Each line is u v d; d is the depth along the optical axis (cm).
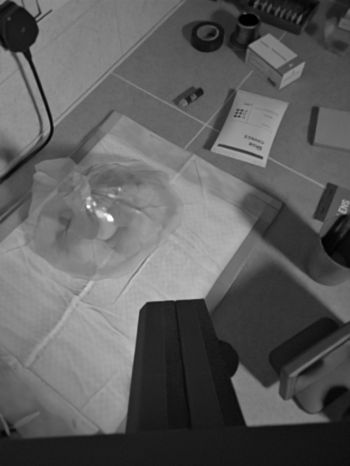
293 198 62.8
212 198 62.9
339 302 55.2
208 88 73.9
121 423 49.0
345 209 61.0
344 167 64.8
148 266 58.3
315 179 64.1
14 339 54.1
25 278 58.0
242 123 66.7
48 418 50.5
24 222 62.1
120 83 75.5
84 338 53.9
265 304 55.6
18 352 53.3
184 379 6.7
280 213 61.7
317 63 75.2
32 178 66.9
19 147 68.5
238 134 65.9
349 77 73.2
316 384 49.6
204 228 60.5
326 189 63.2
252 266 58.1
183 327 8.6
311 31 79.0
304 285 56.5
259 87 73.3
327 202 61.8
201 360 7.2
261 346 53.2
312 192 63.1
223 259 58.2
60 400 51.3
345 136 66.3
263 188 63.8
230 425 5.4
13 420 50.6
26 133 68.0
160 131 70.0
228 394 6.1
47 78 65.1
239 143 65.4
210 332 8.3
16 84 60.6
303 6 81.7
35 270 58.4
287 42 78.0
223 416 5.6
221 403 5.9
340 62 75.0
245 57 76.8
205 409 5.8
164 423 5.6
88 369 51.9
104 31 70.4
